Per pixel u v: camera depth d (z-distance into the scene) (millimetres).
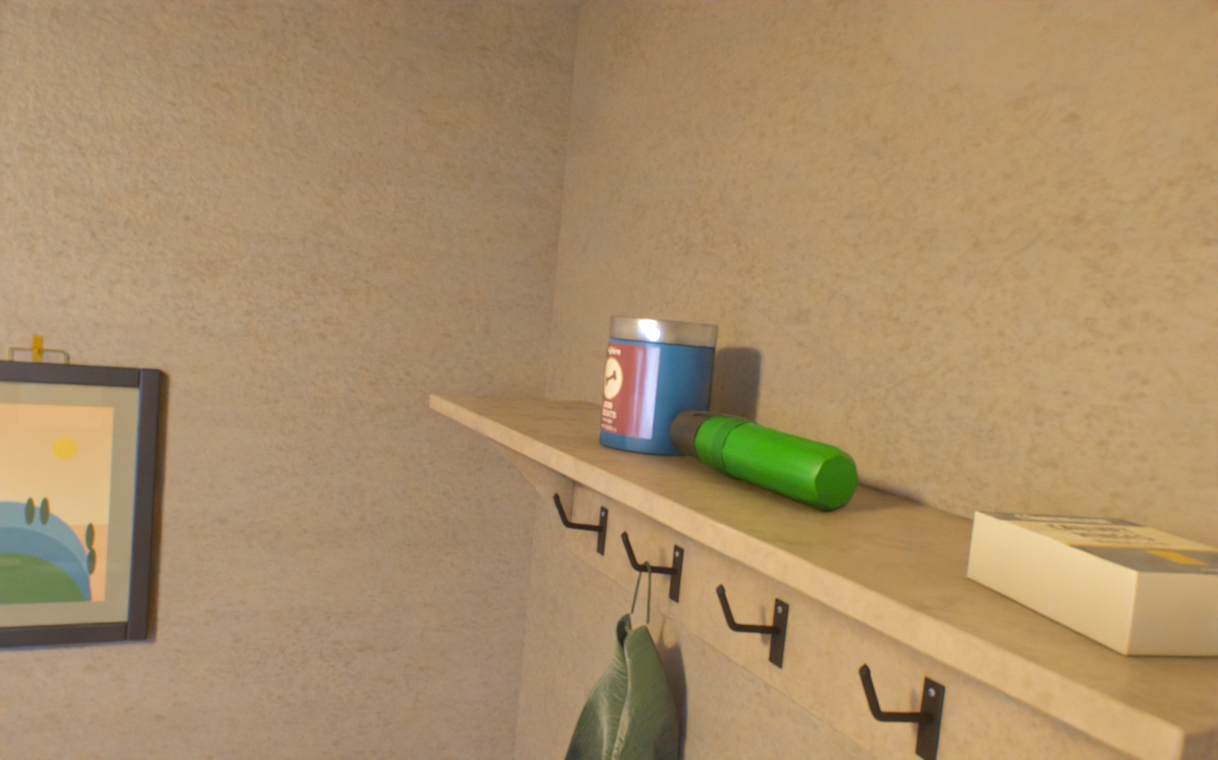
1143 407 657
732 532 659
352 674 1542
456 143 1511
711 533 682
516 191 1560
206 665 1447
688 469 898
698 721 1147
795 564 594
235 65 1366
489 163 1536
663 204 1282
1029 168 751
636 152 1360
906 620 507
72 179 1300
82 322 1325
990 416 774
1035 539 526
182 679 1435
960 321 807
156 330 1364
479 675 1634
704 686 1138
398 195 1483
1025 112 757
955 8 828
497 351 1579
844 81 957
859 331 920
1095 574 480
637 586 1159
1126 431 667
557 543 1550
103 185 1316
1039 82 746
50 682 1361
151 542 1378
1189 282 632
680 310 1229
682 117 1246
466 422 1201
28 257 1289
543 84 1558
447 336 1541
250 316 1414
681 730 1181
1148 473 651
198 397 1398
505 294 1573
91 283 1324
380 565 1540
